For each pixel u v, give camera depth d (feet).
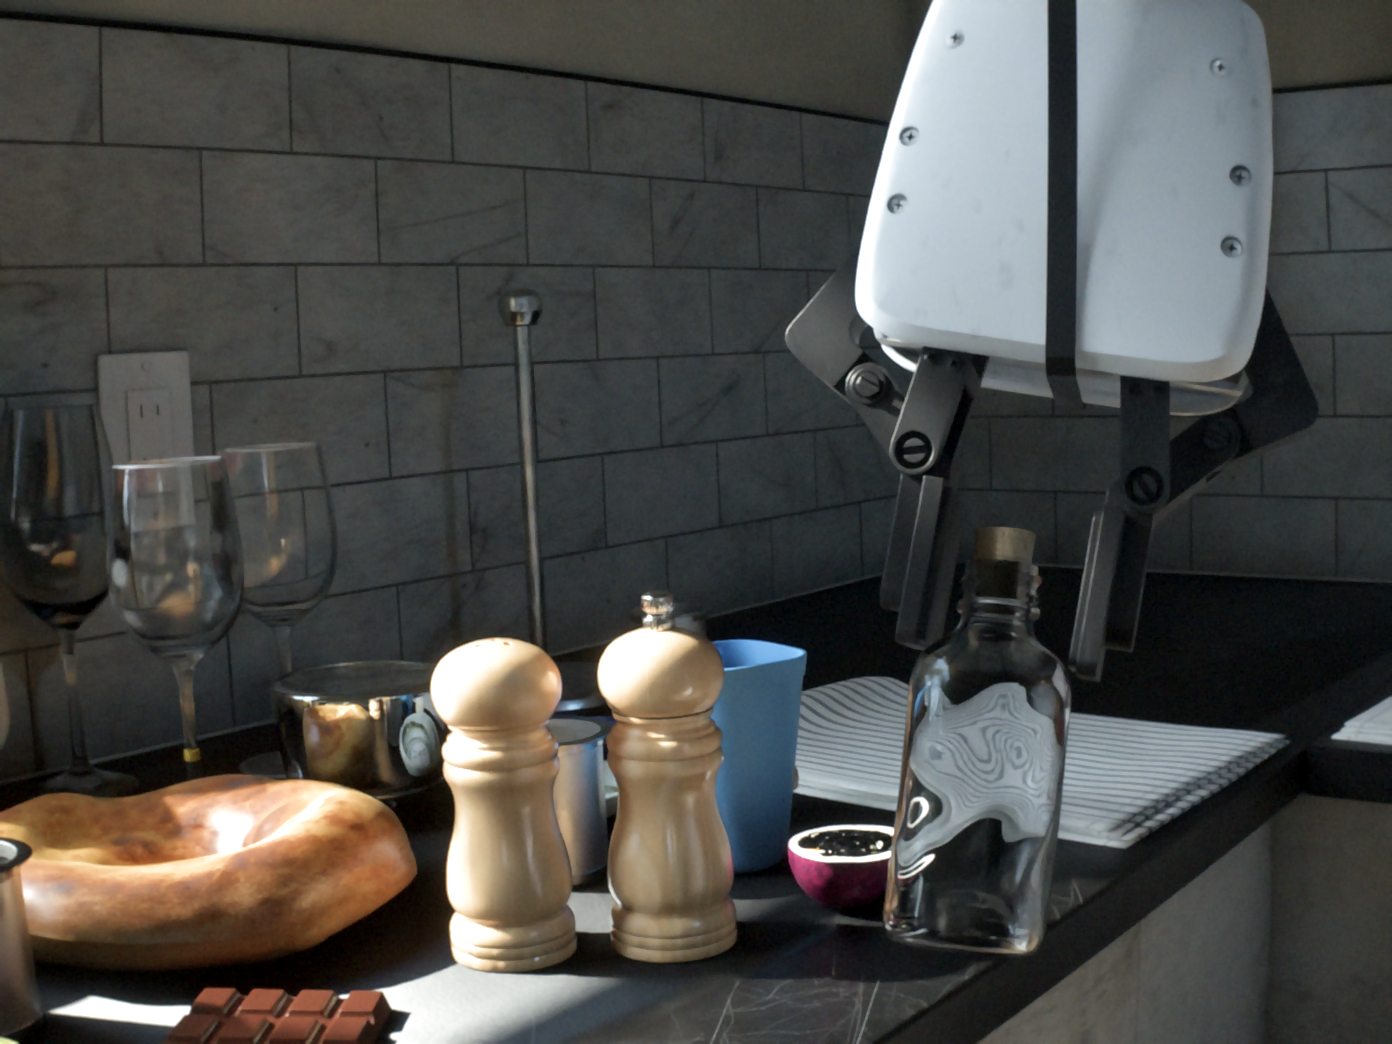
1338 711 3.206
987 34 1.288
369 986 2.019
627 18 4.523
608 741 2.109
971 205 1.272
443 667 2.067
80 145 3.185
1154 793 2.632
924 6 5.660
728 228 4.862
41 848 2.304
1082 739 3.063
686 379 4.725
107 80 3.224
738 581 4.938
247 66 3.502
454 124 3.997
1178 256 1.221
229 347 3.501
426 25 3.943
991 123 1.274
